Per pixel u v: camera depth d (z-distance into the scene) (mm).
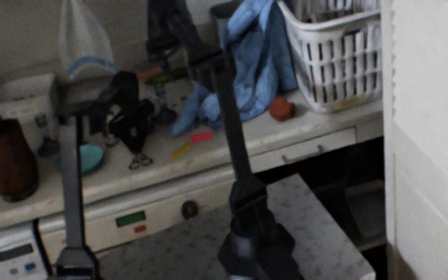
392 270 2009
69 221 1524
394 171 1825
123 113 1903
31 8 2249
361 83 2007
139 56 2414
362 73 1989
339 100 2014
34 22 2272
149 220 1948
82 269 1544
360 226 2377
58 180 1920
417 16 1504
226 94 1568
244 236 1669
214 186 1963
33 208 1841
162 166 1913
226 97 1570
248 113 2069
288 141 1986
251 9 2022
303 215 1852
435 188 1606
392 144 1782
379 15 1902
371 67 1988
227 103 1575
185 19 1686
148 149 1994
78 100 2229
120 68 2413
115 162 1959
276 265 1618
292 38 2024
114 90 1719
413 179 1732
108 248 1947
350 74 1977
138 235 1959
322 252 1724
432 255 1723
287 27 2058
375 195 2506
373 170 2636
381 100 2057
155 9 1698
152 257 1788
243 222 1673
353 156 2562
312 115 2035
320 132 2006
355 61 2125
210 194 1970
